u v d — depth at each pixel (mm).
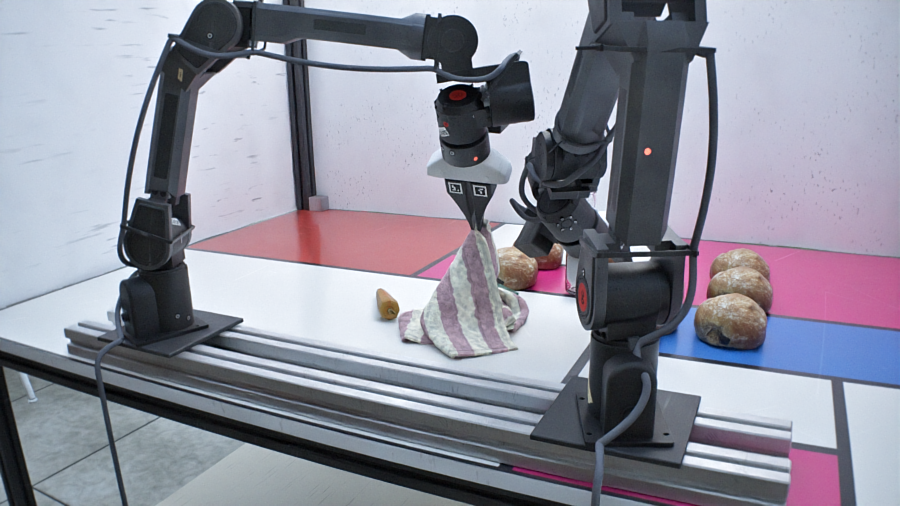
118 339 857
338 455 786
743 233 1453
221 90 1603
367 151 1808
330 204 1893
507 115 836
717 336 937
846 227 1353
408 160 1758
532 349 955
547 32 1525
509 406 762
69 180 1268
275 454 1720
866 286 1160
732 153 1420
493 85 823
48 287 1250
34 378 2683
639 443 618
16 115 1157
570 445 633
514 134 1620
